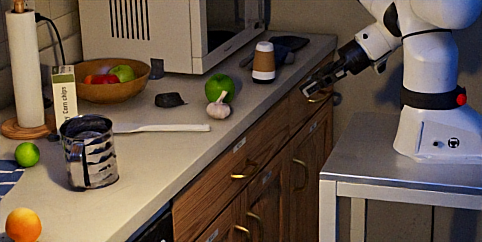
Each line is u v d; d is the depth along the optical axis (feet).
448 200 6.198
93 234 5.851
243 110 7.907
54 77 7.088
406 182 6.233
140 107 8.040
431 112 6.484
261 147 8.328
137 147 7.186
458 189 6.145
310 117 9.668
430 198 6.229
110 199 6.324
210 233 7.442
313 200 10.046
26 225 5.670
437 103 6.451
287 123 8.932
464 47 9.631
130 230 6.071
